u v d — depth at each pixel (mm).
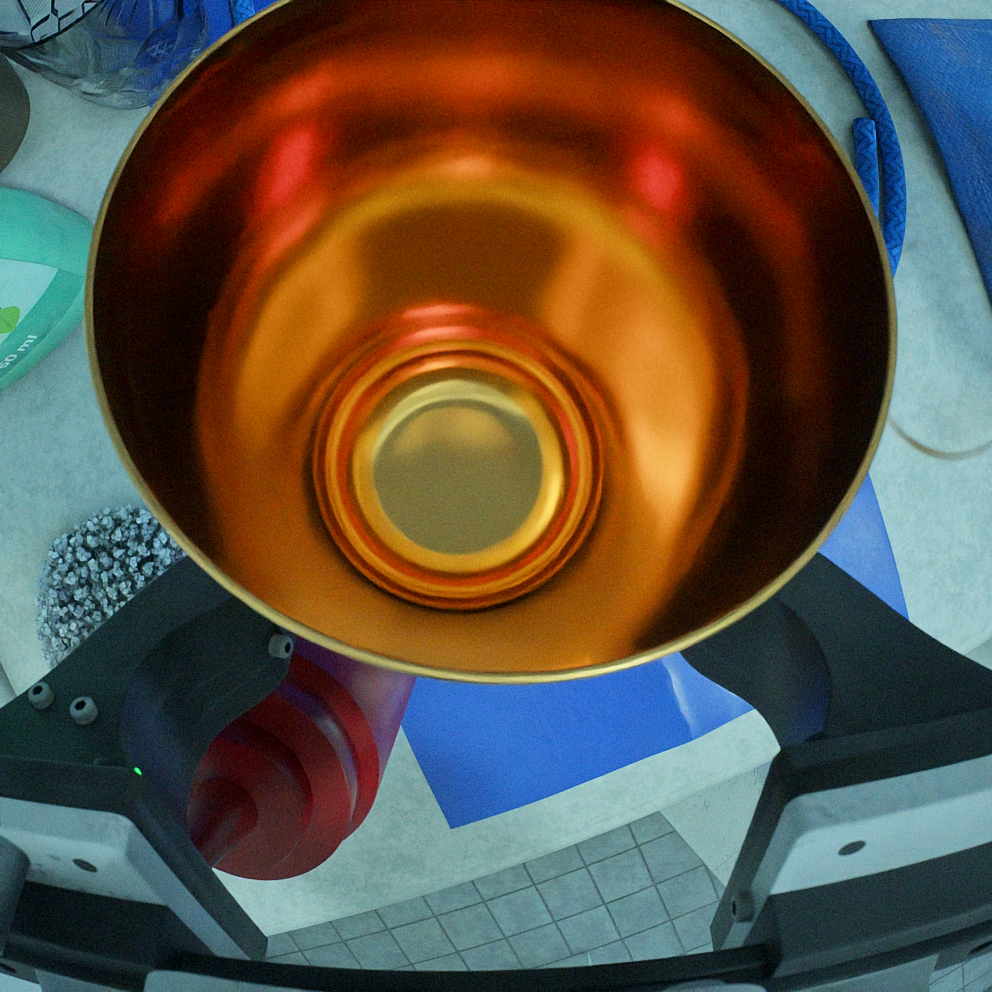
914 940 63
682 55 78
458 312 162
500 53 87
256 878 151
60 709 91
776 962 63
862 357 71
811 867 65
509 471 177
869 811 60
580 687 318
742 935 76
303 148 92
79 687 95
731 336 104
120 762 76
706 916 1303
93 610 312
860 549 309
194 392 89
